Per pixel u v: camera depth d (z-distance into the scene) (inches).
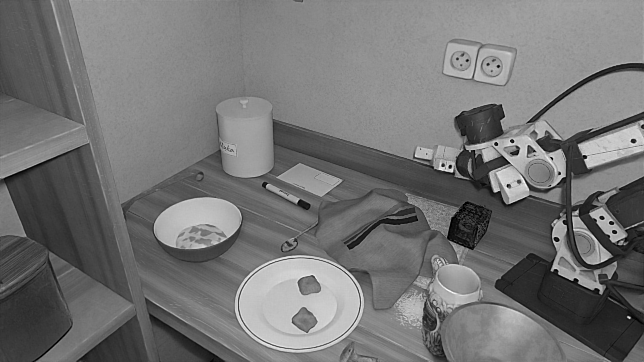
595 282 27.18
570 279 28.19
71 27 19.75
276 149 48.42
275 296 30.34
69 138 21.17
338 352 27.00
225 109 41.69
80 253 28.93
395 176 42.57
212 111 45.73
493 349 18.70
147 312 29.07
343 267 32.18
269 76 46.32
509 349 18.42
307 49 42.44
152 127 39.96
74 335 25.74
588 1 29.31
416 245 32.20
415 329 28.56
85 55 32.93
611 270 28.51
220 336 27.81
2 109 22.97
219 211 35.78
